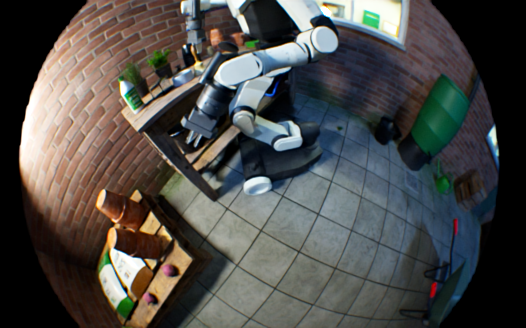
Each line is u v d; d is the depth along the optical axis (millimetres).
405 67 593
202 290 680
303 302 594
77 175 357
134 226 637
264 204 1014
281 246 837
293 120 1488
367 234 770
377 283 530
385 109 1146
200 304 611
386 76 851
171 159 564
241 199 1052
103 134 503
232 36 844
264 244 856
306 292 634
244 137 1107
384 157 1108
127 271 423
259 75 279
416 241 578
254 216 972
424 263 408
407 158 973
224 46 602
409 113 912
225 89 309
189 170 697
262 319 546
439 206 621
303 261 761
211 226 952
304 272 718
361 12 909
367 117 1412
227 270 769
